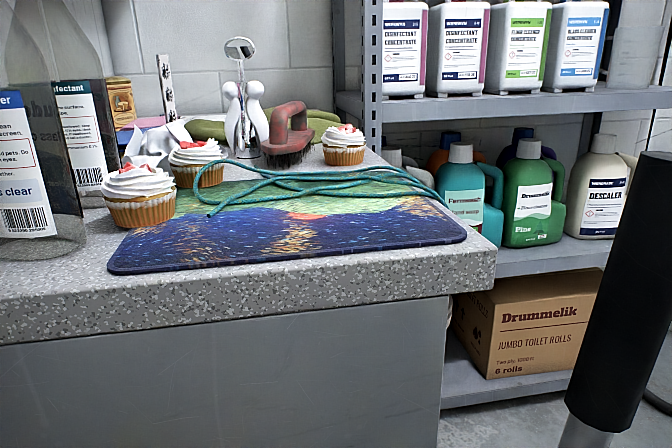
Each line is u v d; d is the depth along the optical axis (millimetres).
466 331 1479
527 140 1179
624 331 194
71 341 324
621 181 1220
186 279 323
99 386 341
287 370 365
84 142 452
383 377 385
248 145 685
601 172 1210
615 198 1234
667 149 1593
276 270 333
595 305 207
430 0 1281
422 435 417
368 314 359
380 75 938
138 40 1191
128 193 394
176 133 645
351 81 1323
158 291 322
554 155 1401
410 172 1155
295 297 342
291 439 392
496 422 1328
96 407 347
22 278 329
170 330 334
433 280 358
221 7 1197
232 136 689
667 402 1337
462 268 359
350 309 355
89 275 331
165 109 806
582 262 1204
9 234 347
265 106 1307
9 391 330
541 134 1488
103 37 1145
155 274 329
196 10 1190
